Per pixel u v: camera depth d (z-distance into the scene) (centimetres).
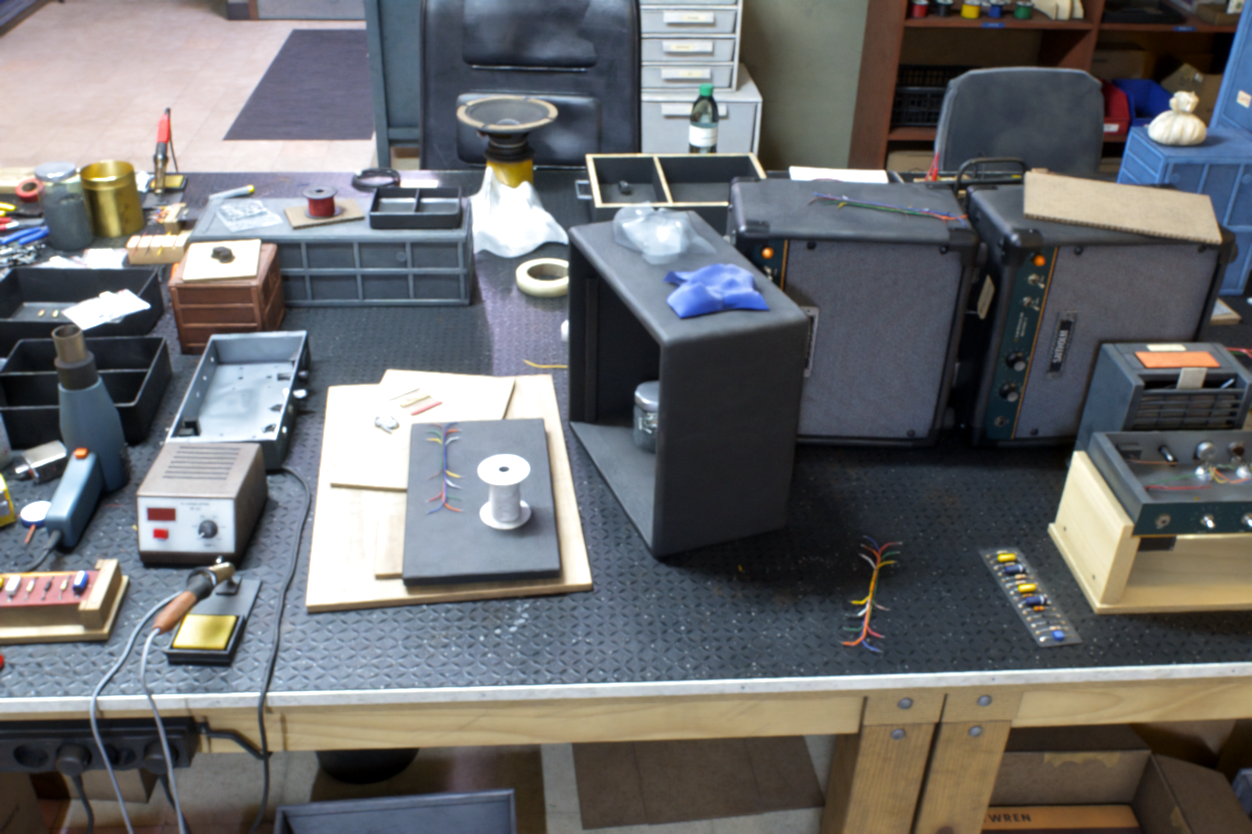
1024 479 169.6
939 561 153.7
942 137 294.3
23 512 154.9
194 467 151.3
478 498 156.3
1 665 132.8
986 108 293.6
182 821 131.8
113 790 219.8
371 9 454.2
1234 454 151.3
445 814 206.2
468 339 199.4
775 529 157.1
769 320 139.8
